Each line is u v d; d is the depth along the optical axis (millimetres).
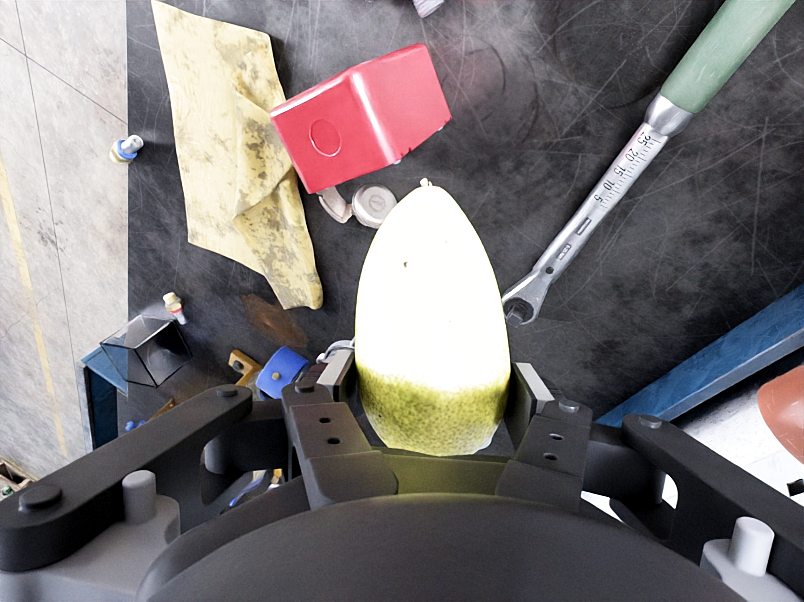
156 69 475
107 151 1895
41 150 2053
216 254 602
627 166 337
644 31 308
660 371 447
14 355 3566
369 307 148
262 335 662
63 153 2008
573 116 353
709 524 90
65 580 68
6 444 5149
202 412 107
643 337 434
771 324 358
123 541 76
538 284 421
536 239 420
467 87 370
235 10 408
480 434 146
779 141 314
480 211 426
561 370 493
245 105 434
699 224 361
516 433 146
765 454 347
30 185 2234
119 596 67
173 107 492
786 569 76
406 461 93
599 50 323
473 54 355
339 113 292
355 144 300
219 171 519
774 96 302
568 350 475
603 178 352
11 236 2571
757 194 336
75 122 1871
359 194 430
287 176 470
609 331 444
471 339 140
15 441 4944
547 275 411
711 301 391
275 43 411
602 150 358
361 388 152
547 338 476
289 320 620
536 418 103
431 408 138
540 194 396
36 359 3447
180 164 535
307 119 303
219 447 115
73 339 3016
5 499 73
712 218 355
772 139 315
